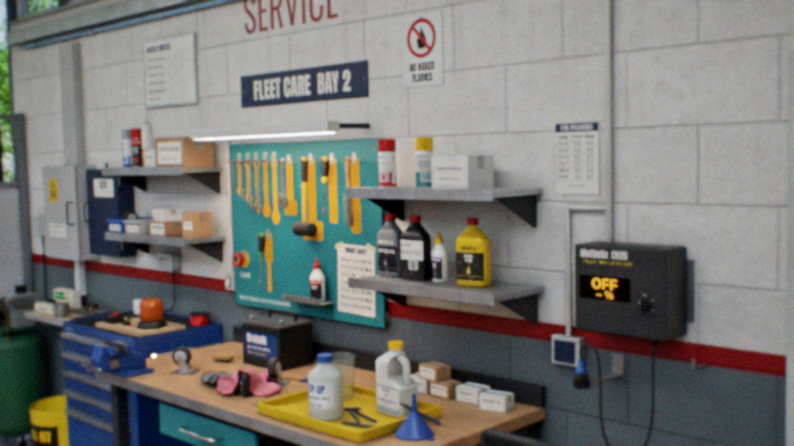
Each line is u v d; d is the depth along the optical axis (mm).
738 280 2514
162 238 4188
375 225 3470
